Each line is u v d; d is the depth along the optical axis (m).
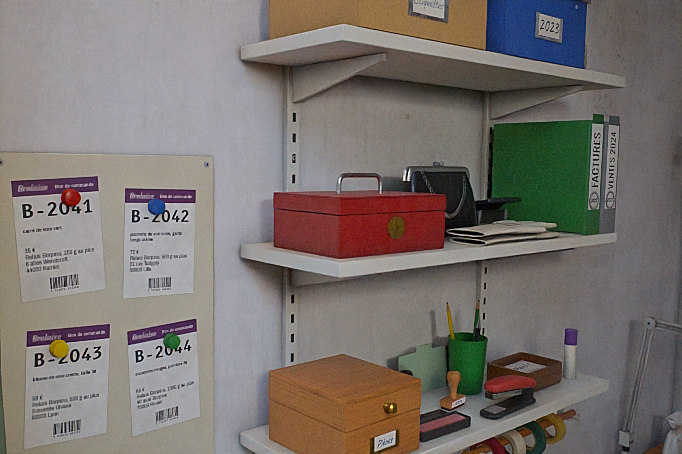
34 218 0.835
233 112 1.011
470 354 1.217
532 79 1.172
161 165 0.938
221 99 0.996
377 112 1.200
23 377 0.843
